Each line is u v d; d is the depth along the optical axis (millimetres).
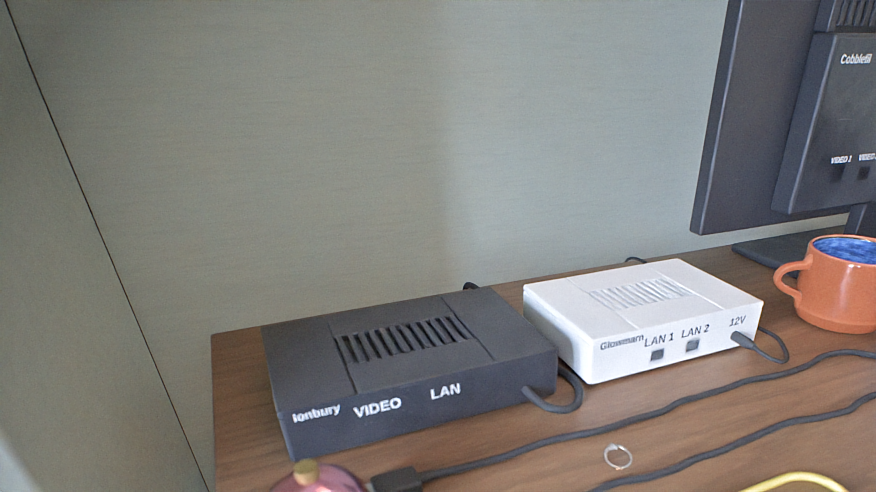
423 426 420
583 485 378
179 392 647
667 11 676
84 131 495
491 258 739
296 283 644
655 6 666
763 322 592
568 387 480
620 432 428
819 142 586
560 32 633
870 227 713
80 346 406
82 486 346
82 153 502
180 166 539
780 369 511
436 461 396
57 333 370
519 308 611
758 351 506
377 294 694
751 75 543
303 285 648
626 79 696
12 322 312
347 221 634
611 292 535
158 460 529
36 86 460
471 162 663
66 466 332
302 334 454
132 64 487
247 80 529
